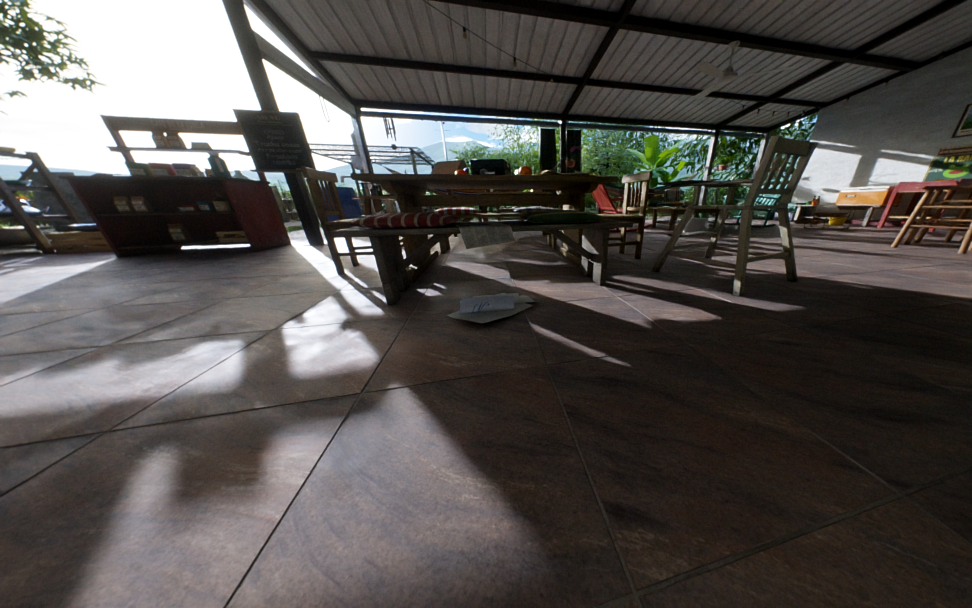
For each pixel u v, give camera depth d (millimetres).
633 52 3418
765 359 741
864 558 329
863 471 434
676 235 1545
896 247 2419
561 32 3040
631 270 1707
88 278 1637
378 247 1068
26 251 2647
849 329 907
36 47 5261
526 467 446
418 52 3245
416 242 1674
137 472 443
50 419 556
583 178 1447
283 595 302
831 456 460
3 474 442
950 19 3118
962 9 2980
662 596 299
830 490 406
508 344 832
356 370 709
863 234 3340
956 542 343
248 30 2250
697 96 3911
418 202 1698
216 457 468
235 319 1032
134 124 2354
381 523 369
